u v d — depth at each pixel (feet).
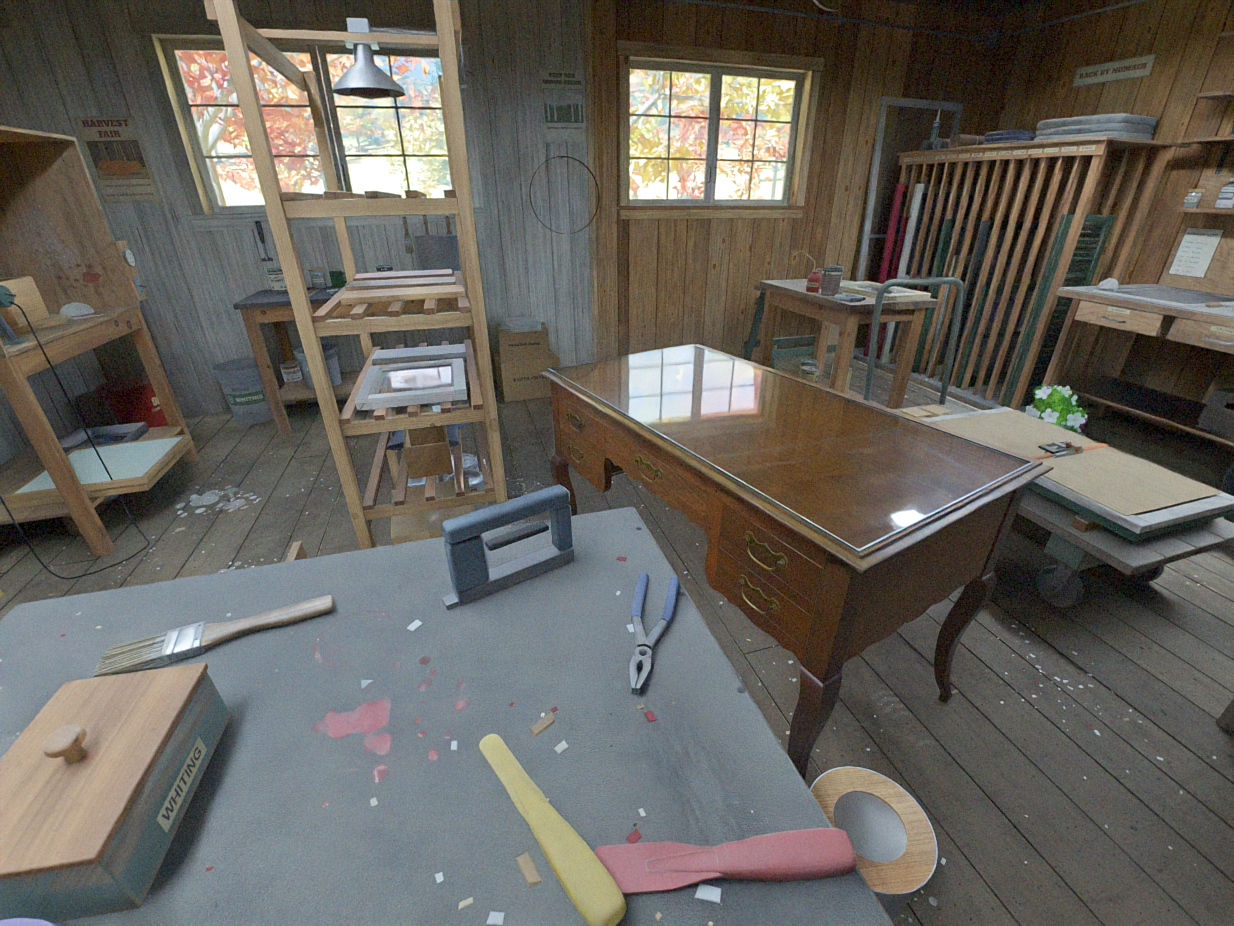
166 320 10.736
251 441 10.362
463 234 4.646
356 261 11.310
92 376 10.449
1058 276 10.074
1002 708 4.847
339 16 9.443
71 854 1.010
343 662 1.753
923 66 12.955
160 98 9.162
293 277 4.407
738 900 1.146
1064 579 5.880
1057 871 3.615
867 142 13.423
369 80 4.844
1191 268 9.783
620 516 2.566
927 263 13.040
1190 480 5.810
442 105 6.413
